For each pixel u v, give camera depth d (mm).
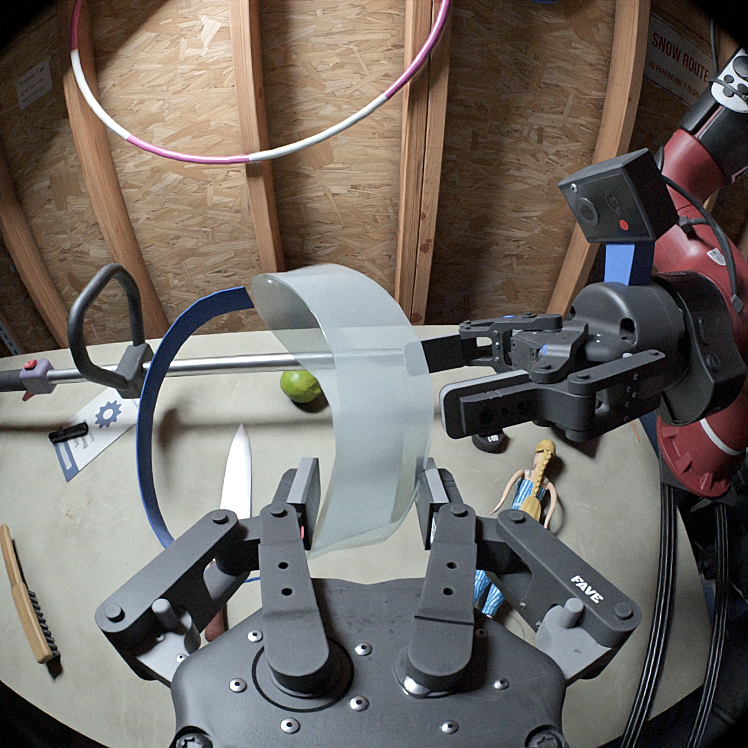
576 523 419
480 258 887
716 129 141
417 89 502
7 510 377
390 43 482
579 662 54
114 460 476
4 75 267
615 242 173
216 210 743
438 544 86
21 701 432
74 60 304
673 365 156
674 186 158
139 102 498
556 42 439
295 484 126
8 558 292
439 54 445
